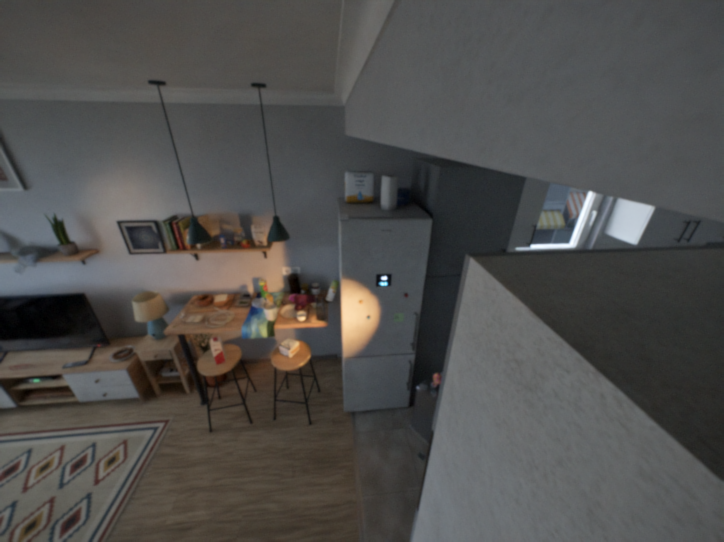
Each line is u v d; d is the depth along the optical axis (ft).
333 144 6.947
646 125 0.308
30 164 6.509
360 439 7.437
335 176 7.295
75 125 6.258
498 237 6.352
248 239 7.824
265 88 5.901
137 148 6.573
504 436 1.261
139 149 6.586
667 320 1.016
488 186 5.794
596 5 0.361
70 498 6.205
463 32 0.716
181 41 2.839
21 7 2.095
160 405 8.314
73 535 5.644
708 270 1.393
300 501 6.186
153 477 6.596
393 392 7.822
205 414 8.060
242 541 5.582
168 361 9.150
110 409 8.187
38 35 2.717
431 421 6.923
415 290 6.352
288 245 8.020
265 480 6.552
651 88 0.302
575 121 0.397
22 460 6.909
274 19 2.254
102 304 8.274
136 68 4.116
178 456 7.022
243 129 6.611
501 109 0.567
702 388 0.746
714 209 0.256
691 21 0.268
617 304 1.109
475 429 1.531
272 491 6.354
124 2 1.987
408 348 7.131
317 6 2.013
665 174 0.292
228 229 7.642
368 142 7.006
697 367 0.813
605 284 1.255
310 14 2.151
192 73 4.427
